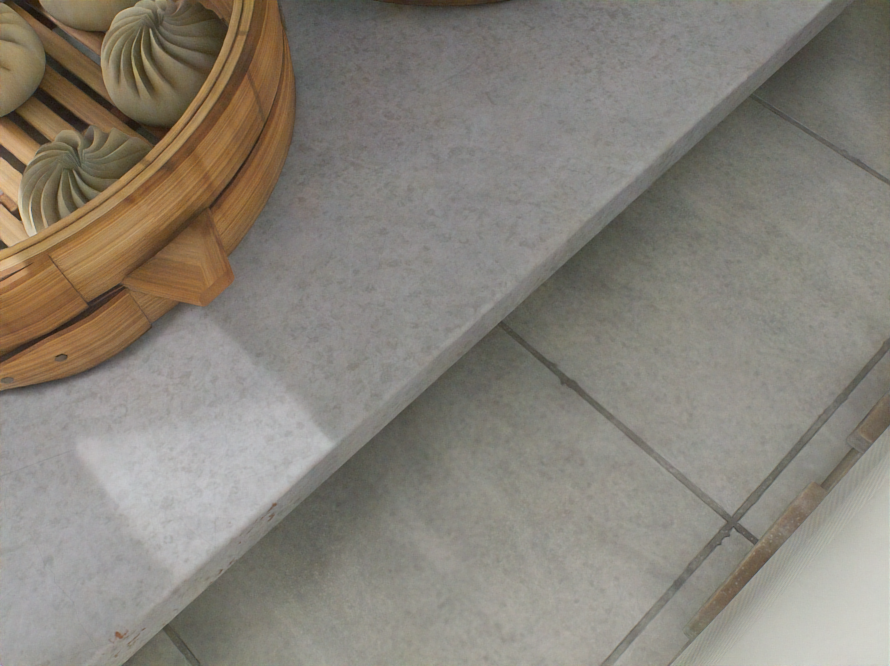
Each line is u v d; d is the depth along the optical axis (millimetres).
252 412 428
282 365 439
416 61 532
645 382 597
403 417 593
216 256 408
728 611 388
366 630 529
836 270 631
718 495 558
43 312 383
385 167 495
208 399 432
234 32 421
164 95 466
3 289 360
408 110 514
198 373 439
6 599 390
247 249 473
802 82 716
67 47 526
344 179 492
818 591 231
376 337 444
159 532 402
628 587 533
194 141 391
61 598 390
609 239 652
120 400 434
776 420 580
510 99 515
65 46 527
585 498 561
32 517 408
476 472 572
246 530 405
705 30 533
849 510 266
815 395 587
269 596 541
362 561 548
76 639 381
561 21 543
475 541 551
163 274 404
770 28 532
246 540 413
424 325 446
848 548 237
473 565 544
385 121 511
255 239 476
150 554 397
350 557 550
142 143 448
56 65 545
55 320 392
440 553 548
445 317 448
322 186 491
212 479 412
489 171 490
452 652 520
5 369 404
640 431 580
